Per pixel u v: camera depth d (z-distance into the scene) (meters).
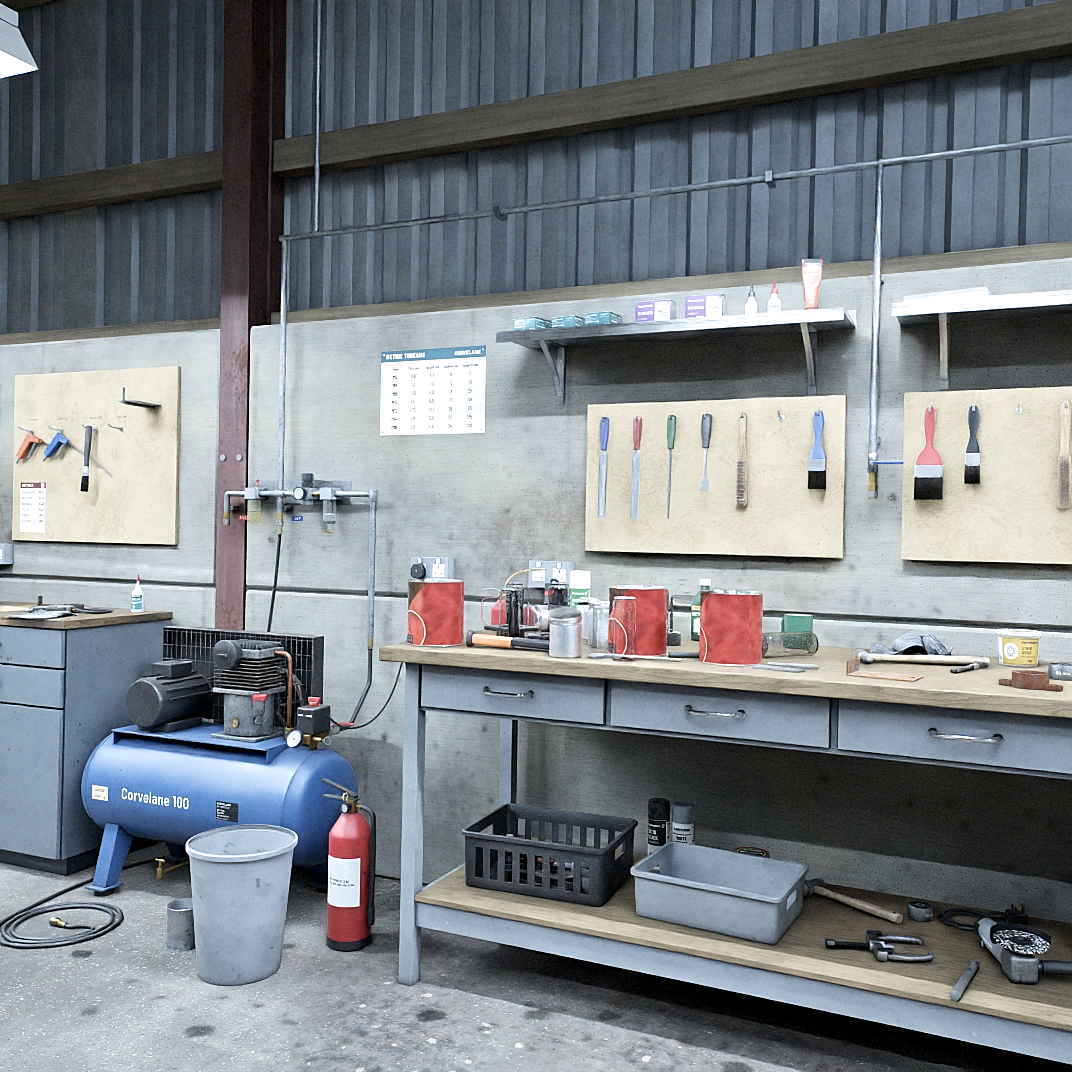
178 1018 2.595
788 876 2.752
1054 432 2.737
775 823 3.069
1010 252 2.932
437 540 3.555
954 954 2.475
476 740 3.487
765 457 3.052
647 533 3.202
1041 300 2.568
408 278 3.847
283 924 2.880
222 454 3.950
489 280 3.707
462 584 2.838
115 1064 2.375
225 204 3.951
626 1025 2.595
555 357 3.375
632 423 3.225
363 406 3.685
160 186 4.251
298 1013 2.629
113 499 4.156
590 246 3.544
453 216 3.474
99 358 4.217
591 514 3.280
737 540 3.085
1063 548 2.727
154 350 4.095
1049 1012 2.189
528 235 3.643
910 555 2.883
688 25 3.429
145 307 4.385
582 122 3.477
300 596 3.794
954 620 2.871
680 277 3.333
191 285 4.284
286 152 3.988
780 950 2.471
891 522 2.938
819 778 3.017
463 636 3.016
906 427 2.889
